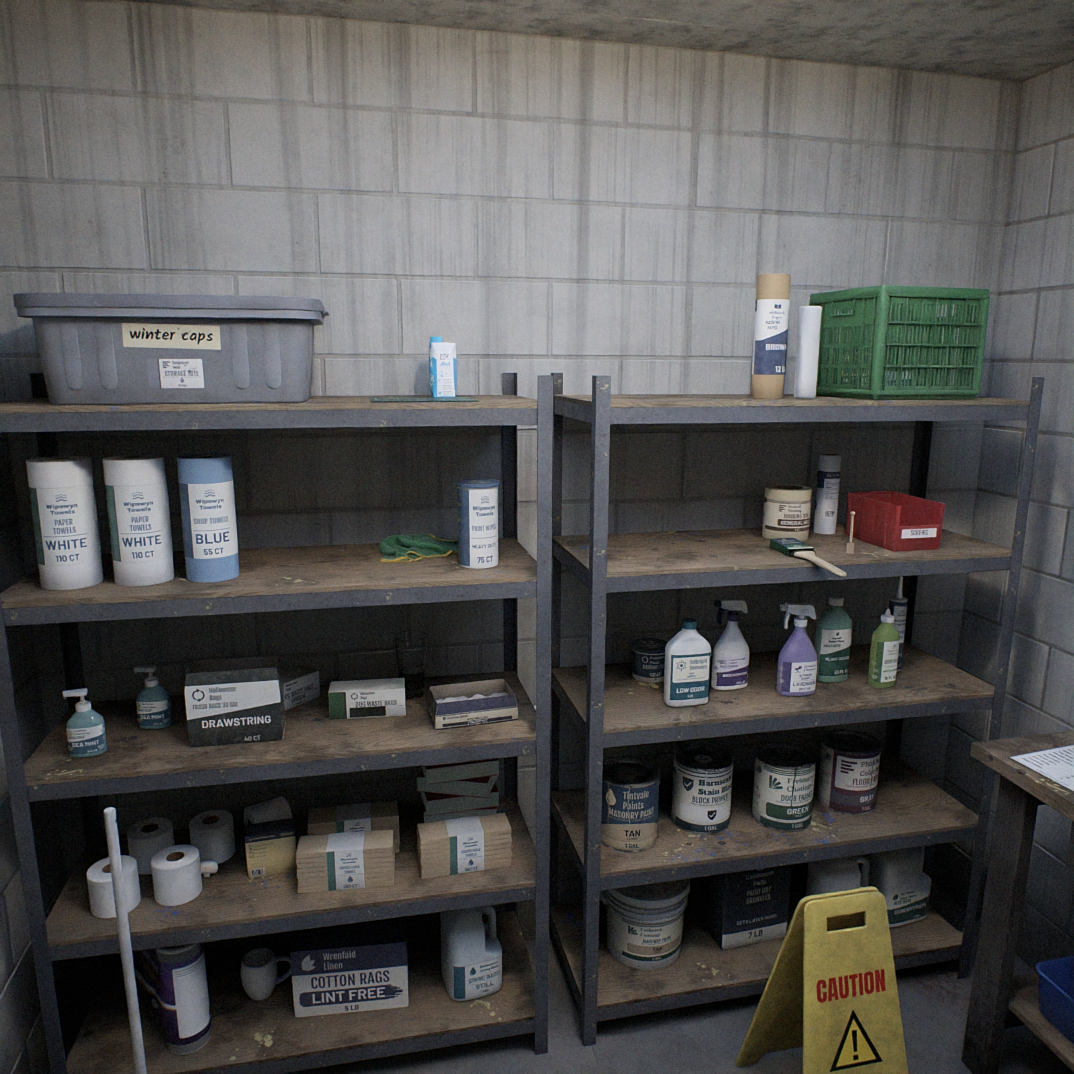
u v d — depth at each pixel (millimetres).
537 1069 2189
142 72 1975
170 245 2063
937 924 2579
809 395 2123
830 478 2426
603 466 1944
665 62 2230
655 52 2219
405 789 2489
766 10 1987
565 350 2328
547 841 2111
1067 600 2378
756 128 2318
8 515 2061
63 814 2288
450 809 2285
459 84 2132
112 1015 2200
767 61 2290
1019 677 2566
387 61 2085
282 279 2135
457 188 2182
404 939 2212
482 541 2022
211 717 1966
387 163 2132
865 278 2477
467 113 2152
